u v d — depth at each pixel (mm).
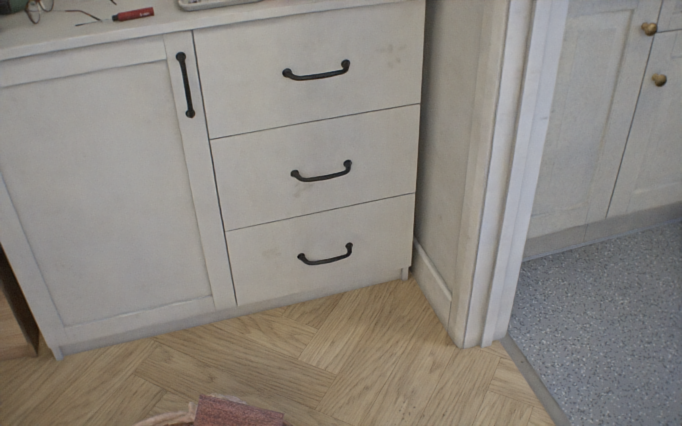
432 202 1653
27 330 1603
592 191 1742
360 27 1337
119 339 1674
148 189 1413
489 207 1378
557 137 1584
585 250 1954
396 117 1499
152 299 1599
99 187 1371
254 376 1596
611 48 1470
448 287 1666
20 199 1326
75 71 1202
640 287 1818
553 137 1582
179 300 1628
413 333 1702
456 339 1655
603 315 1735
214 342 1686
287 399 1539
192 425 1187
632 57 1505
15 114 1218
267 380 1585
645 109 1621
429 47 1467
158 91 1289
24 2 1277
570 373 1581
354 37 1347
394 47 1390
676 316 1722
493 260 1484
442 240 1640
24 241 1379
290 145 1454
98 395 1548
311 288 1737
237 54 1288
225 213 1507
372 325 1728
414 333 1702
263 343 1682
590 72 1493
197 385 1574
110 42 1191
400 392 1550
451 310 1642
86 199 1378
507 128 1264
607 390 1534
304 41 1317
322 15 1295
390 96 1460
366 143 1516
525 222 1442
